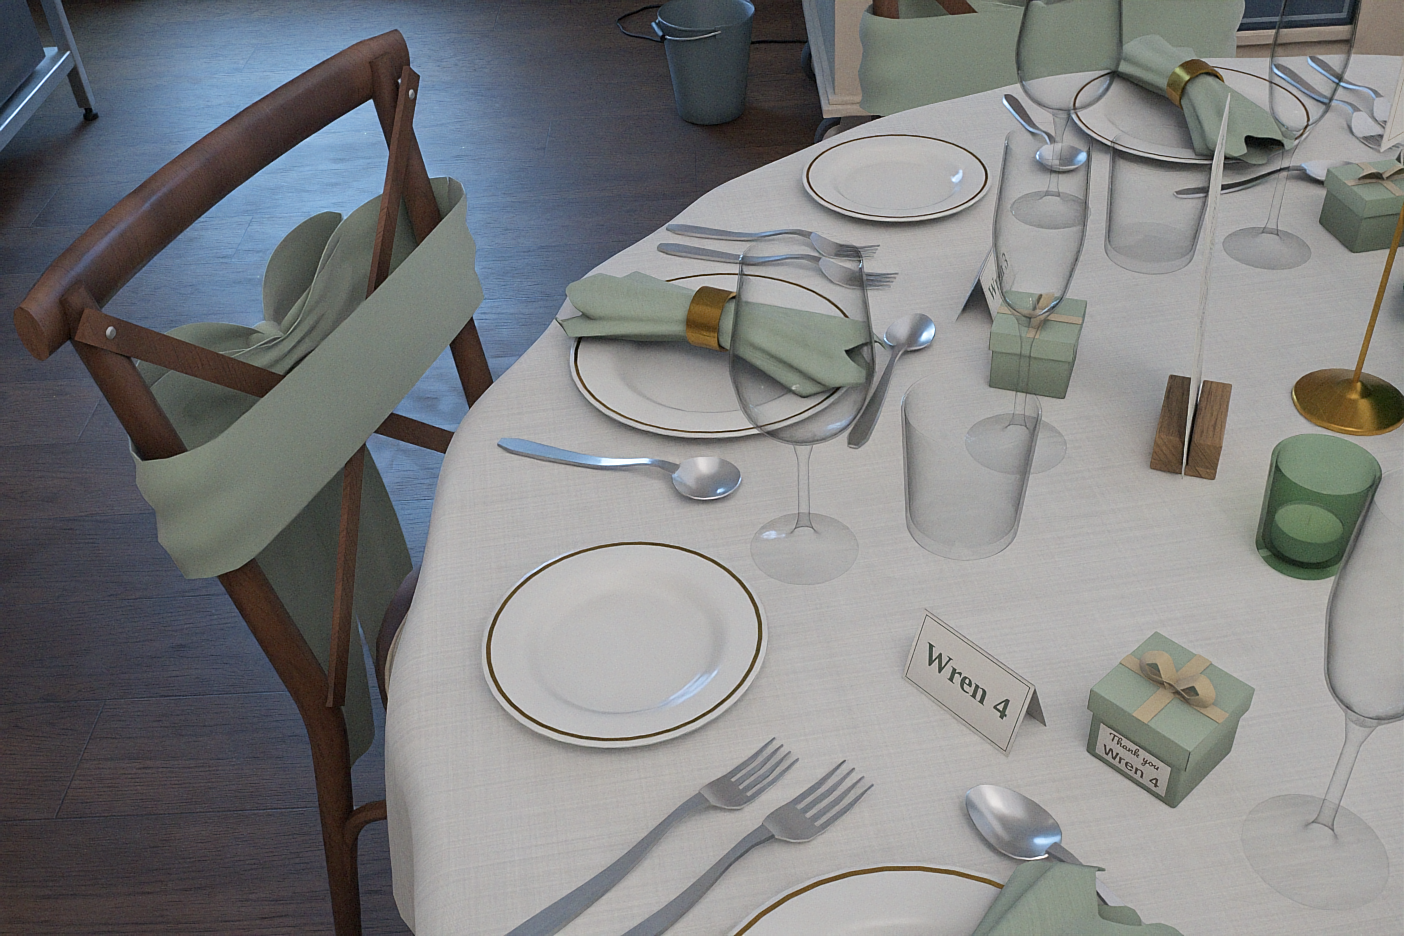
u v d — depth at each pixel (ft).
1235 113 3.851
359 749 4.691
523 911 2.153
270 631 3.567
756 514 2.860
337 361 3.576
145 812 5.480
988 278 3.330
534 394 3.237
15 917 5.131
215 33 12.080
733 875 2.184
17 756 5.742
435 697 2.509
